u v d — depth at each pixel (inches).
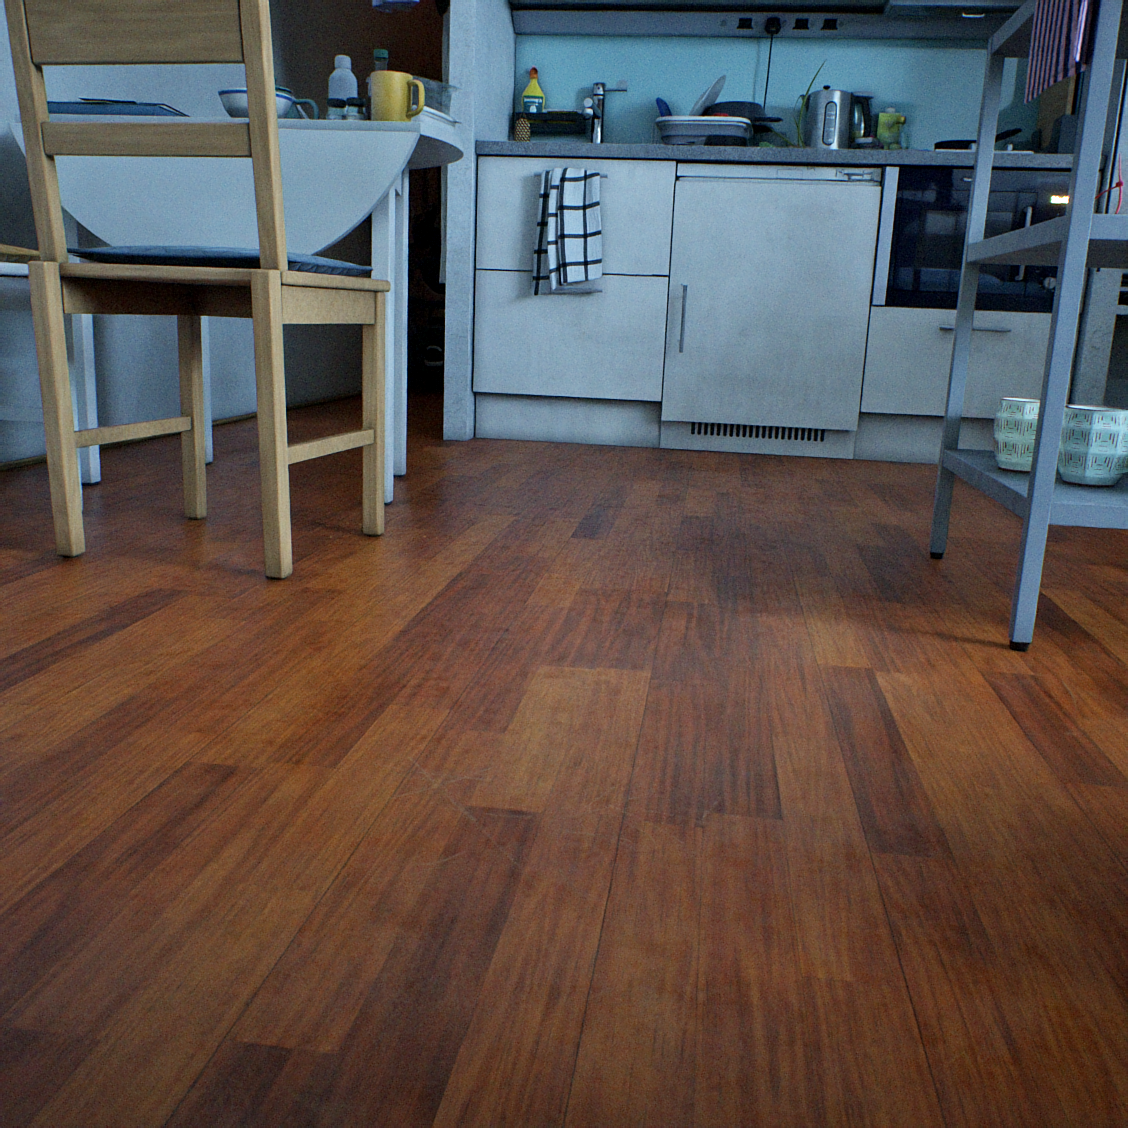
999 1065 24.71
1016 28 65.10
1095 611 65.67
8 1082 22.87
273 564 64.55
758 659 53.58
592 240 129.66
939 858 34.25
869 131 139.12
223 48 57.75
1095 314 123.75
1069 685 51.64
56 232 63.72
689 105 148.00
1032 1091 23.91
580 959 28.08
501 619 58.61
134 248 64.57
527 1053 24.44
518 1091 23.24
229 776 37.95
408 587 64.45
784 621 60.58
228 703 44.78
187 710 43.84
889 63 143.59
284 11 154.59
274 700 45.34
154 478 98.94
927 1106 23.31
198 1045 24.25
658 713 45.72
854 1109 23.13
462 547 75.84
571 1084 23.52
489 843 33.98
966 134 144.17
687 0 139.64
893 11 135.18
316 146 82.99
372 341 74.89
